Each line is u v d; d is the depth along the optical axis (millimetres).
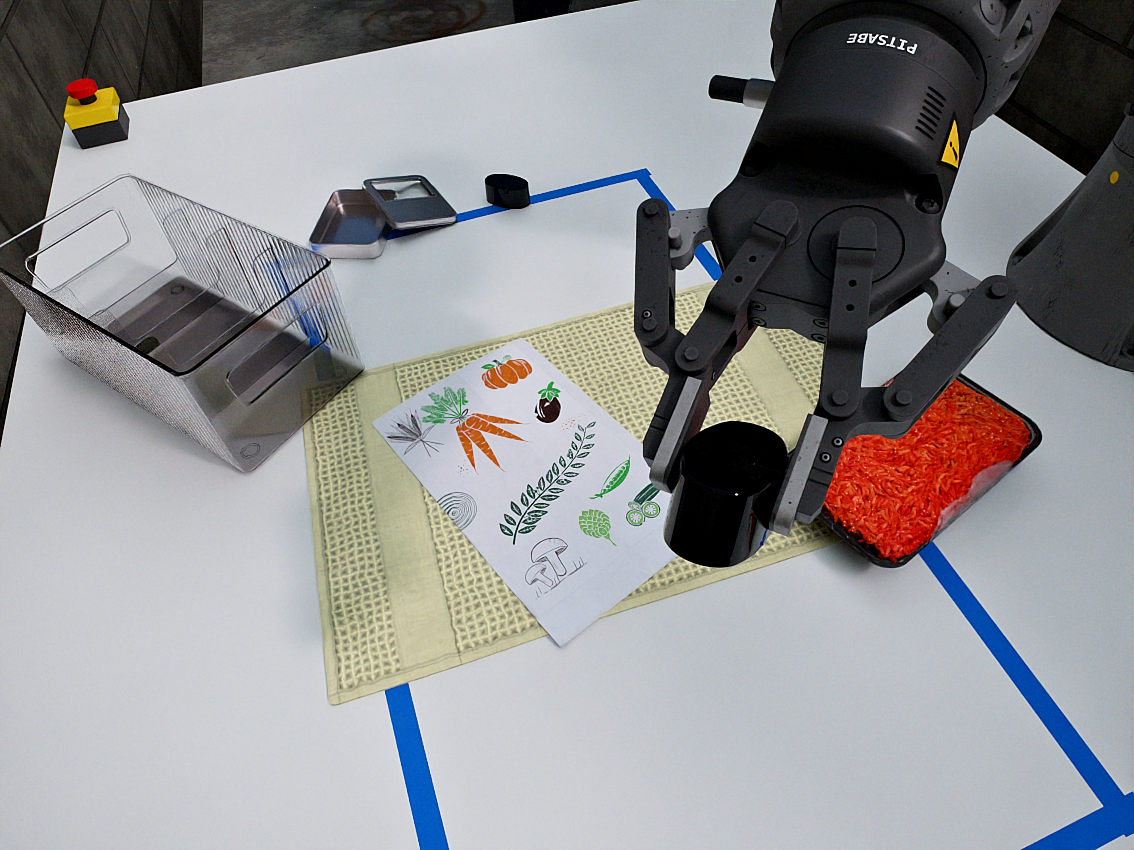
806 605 568
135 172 1027
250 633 573
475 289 827
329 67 1212
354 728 523
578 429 682
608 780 493
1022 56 255
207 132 1091
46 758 516
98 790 501
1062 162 944
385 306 815
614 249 862
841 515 576
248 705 536
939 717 509
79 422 724
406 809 487
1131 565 575
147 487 669
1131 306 680
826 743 502
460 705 530
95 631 579
